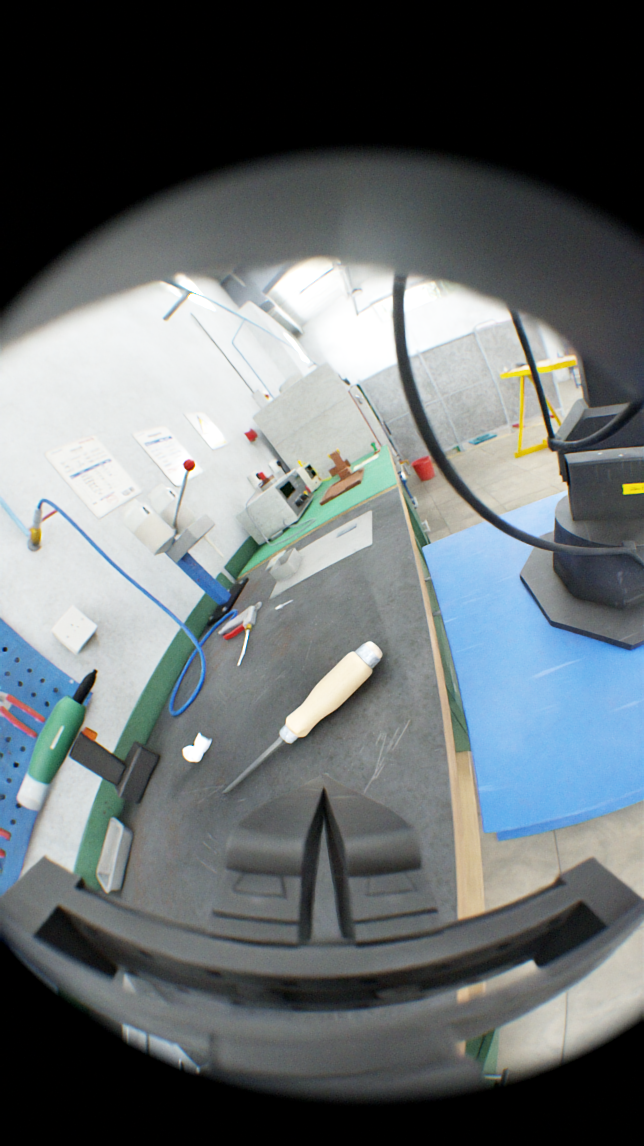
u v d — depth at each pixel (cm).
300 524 94.8
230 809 24.1
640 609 16.9
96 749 30.9
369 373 519.7
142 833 27.9
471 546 38.0
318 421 139.9
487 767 18.2
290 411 134.2
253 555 109.3
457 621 30.1
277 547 91.8
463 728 60.5
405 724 21.7
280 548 87.9
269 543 101.0
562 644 21.0
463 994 6.1
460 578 34.7
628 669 15.8
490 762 18.4
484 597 30.2
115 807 34.6
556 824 54.8
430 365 238.1
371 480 88.5
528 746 17.5
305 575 55.7
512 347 200.3
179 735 41.6
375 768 20.2
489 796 16.6
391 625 31.1
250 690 38.0
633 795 45.5
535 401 248.6
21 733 22.7
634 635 16.2
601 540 16.2
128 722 46.1
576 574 20.3
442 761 17.8
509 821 14.5
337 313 393.1
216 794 26.7
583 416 11.6
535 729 18.0
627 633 16.7
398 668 26.2
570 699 17.7
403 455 335.3
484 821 15.5
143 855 24.2
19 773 19.3
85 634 41.6
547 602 23.8
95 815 29.7
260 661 42.2
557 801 13.5
